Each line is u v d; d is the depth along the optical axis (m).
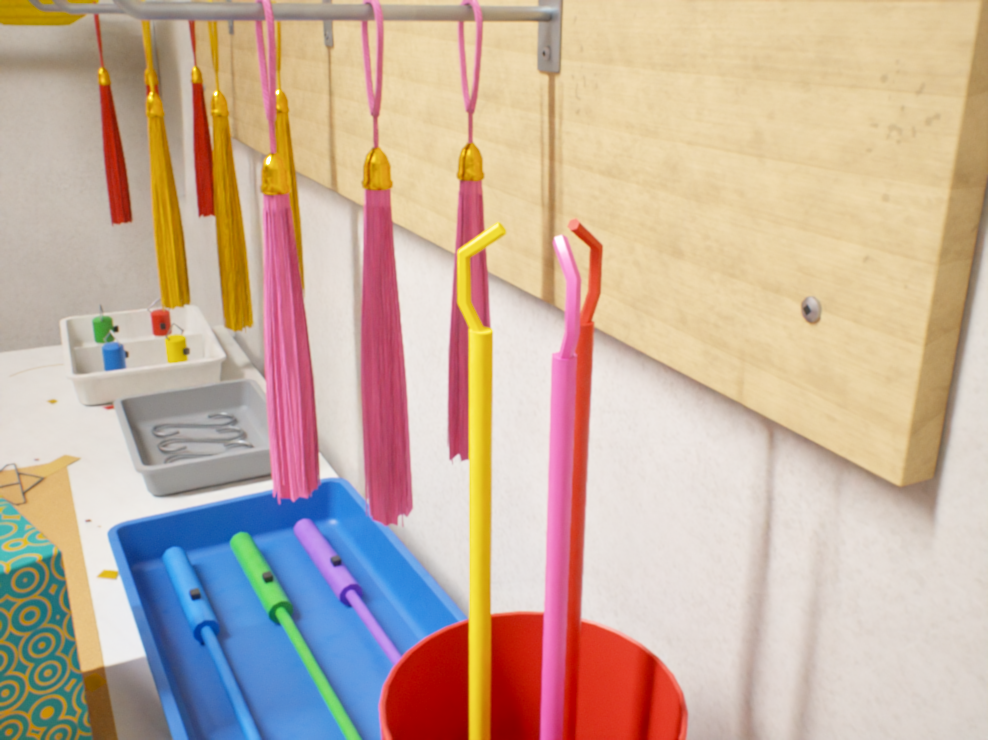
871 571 0.299
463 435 0.431
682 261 0.339
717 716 0.384
